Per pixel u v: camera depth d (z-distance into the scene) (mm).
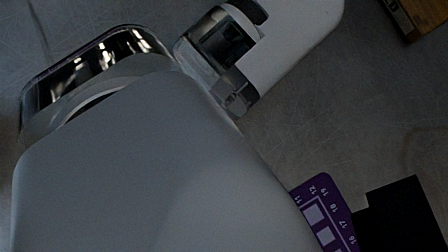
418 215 71
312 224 458
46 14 467
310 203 459
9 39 464
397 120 473
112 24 469
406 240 70
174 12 472
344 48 476
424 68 478
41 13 467
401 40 479
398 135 472
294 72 472
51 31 466
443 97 477
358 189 466
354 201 465
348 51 476
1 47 463
